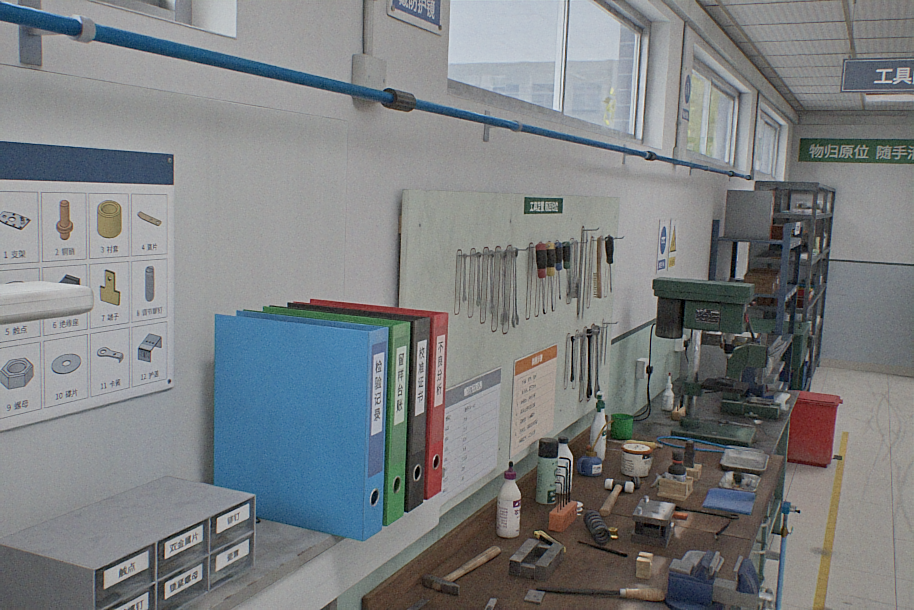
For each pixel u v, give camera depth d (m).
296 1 1.631
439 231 2.162
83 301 0.781
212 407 1.517
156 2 1.493
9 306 0.715
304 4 1.653
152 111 1.335
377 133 1.930
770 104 8.142
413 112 2.067
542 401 2.963
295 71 1.490
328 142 1.761
